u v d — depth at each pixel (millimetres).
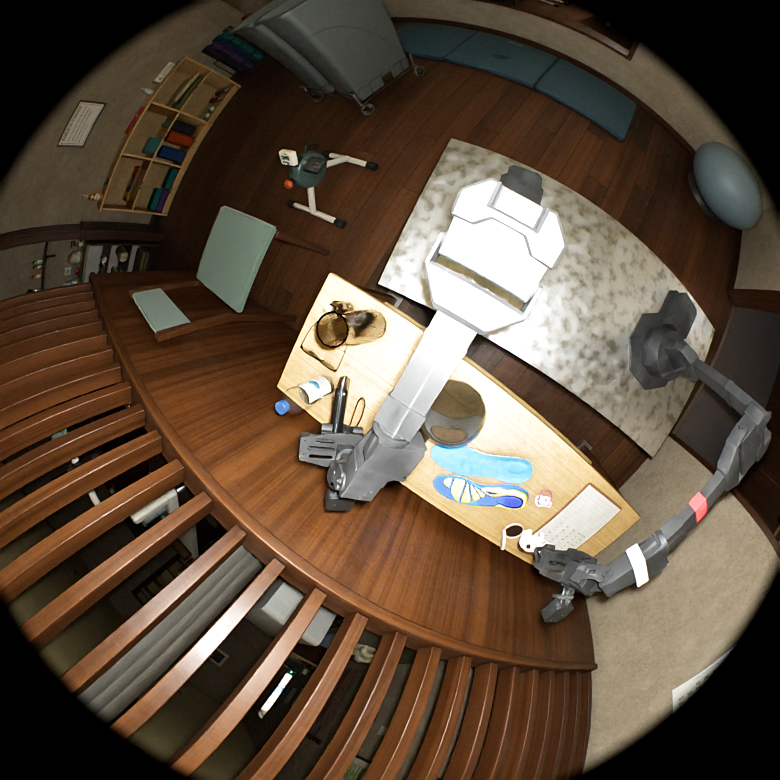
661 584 334
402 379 247
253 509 466
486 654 354
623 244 367
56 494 165
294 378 750
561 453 554
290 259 1245
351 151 959
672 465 632
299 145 1014
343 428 508
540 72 383
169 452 463
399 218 1018
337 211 1091
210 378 692
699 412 668
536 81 439
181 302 906
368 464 274
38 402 214
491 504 641
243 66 674
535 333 521
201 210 1359
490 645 389
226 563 434
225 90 823
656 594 324
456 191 479
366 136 907
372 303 613
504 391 570
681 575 268
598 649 357
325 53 349
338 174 1023
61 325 379
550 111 539
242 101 953
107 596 1533
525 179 375
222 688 1561
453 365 227
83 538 176
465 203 160
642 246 342
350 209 1069
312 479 630
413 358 237
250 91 900
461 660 351
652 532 553
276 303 1346
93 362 438
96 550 2024
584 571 243
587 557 300
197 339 792
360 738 128
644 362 409
